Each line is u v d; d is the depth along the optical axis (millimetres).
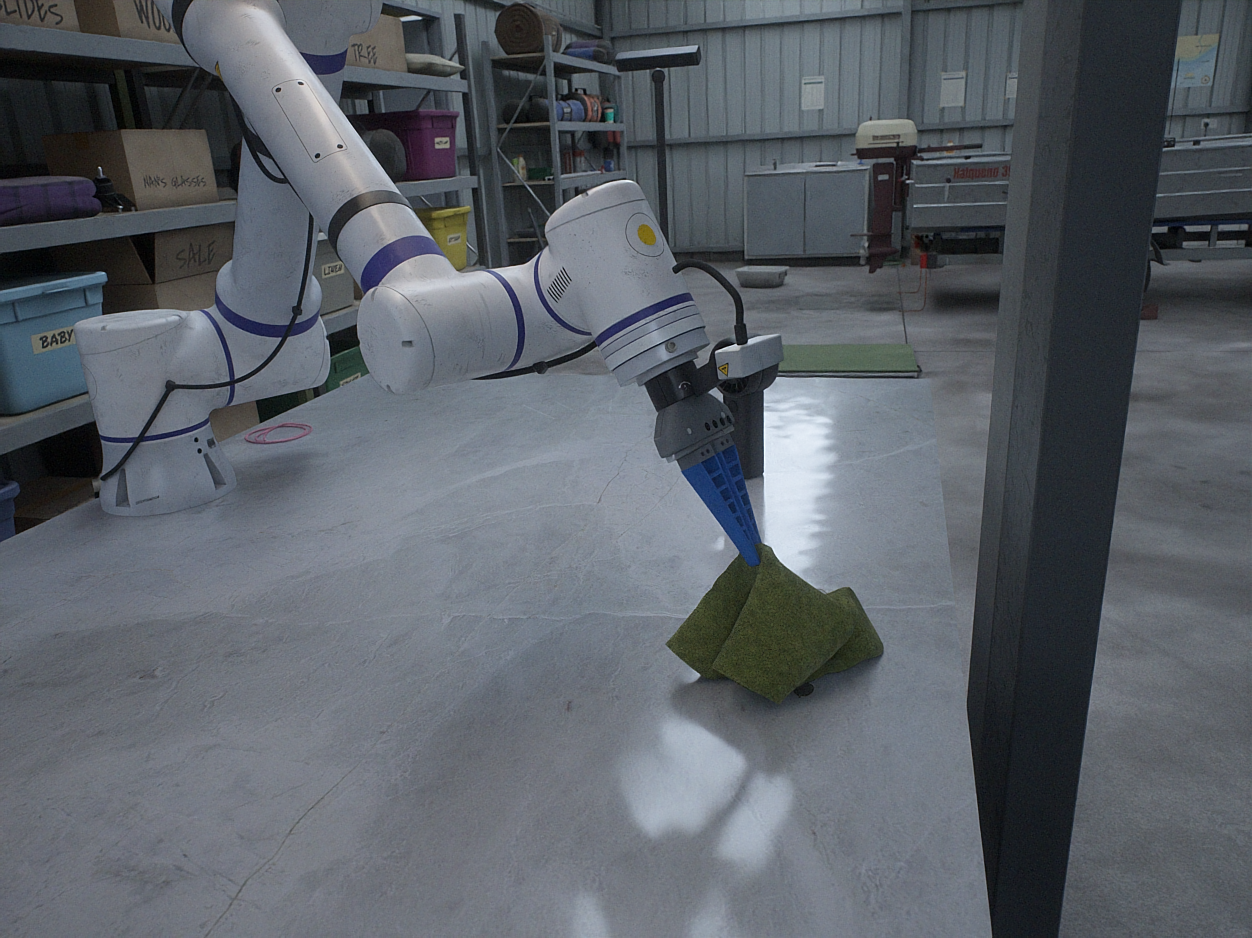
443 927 634
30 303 2485
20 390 2494
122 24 2834
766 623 860
